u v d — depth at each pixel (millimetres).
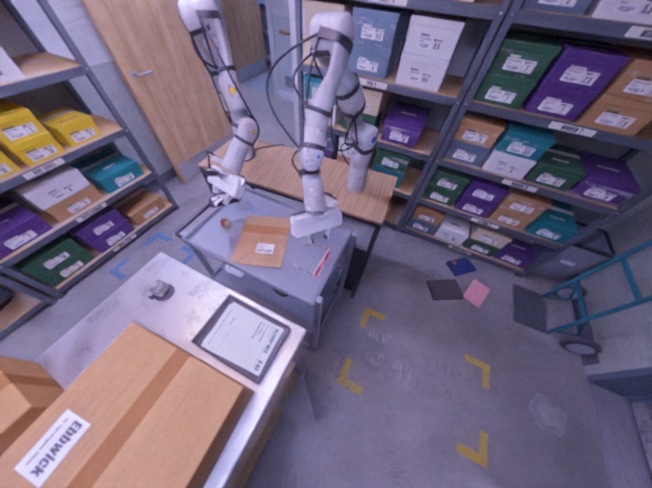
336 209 827
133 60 1687
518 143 1330
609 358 1436
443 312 1740
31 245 1408
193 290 822
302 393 1381
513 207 1602
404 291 1831
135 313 763
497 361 1547
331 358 1507
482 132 1377
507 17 1011
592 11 938
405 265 1984
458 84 1427
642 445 1300
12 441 493
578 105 1123
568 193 1399
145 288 818
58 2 1413
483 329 1676
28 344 1468
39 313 1587
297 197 1154
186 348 706
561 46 1078
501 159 1428
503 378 1486
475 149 1458
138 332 588
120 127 1605
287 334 730
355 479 1169
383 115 1772
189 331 737
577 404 1418
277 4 3045
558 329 1588
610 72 1009
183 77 2041
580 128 1155
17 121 1202
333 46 572
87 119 1438
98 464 439
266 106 3754
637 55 1001
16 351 1441
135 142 1701
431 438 1283
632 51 1045
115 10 1505
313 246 1007
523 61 1105
